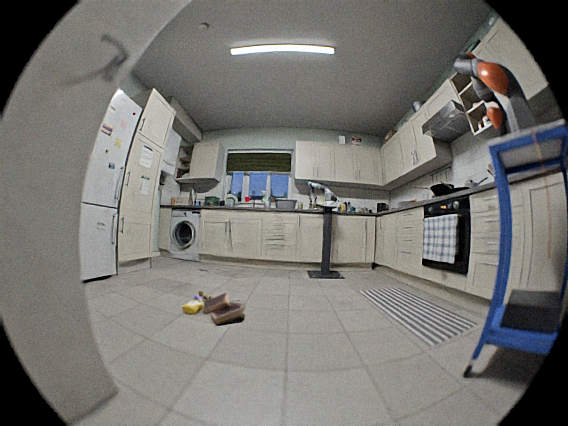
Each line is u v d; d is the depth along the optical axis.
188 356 0.574
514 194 0.454
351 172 2.988
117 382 0.262
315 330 0.928
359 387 0.435
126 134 1.280
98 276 1.033
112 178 1.213
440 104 1.247
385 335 0.787
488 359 0.249
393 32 0.979
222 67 1.812
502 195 0.304
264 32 1.286
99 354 0.232
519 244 0.405
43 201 0.149
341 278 2.207
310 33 1.275
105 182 1.131
